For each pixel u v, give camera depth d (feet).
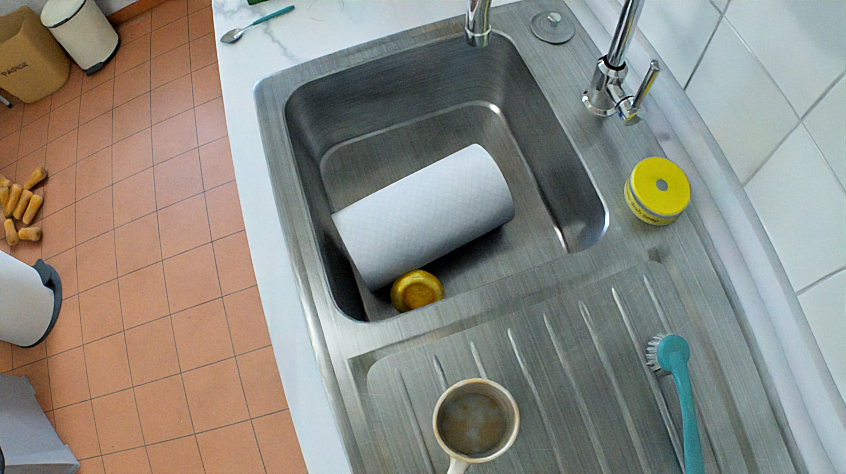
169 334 5.095
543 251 2.584
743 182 1.857
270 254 2.095
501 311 1.942
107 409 4.809
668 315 1.891
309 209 2.184
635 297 1.931
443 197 2.287
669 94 2.101
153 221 5.618
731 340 1.806
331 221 2.647
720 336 1.817
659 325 1.881
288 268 2.066
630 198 2.004
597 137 2.181
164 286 5.303
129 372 4.958
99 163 6.029
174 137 6.045
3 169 6.230
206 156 5.886
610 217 2.040
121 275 5.393
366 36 2.498
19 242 5.705
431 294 2.420
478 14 1.483
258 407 4.763
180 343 5.051
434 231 2.291
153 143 6.046
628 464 1.696
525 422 1.793
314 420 1.836
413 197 2.292
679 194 1.944
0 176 6.005
